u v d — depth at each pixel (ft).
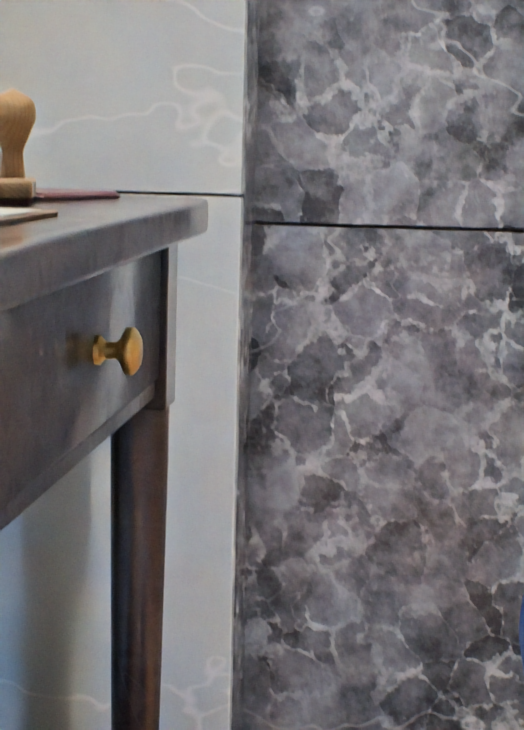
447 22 5.160
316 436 5.342
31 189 4.087
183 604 5.106
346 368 5.309
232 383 5.016
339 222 5.260
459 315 5.257
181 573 5.096
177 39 4.917
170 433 5.050
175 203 4.374
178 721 5.148
